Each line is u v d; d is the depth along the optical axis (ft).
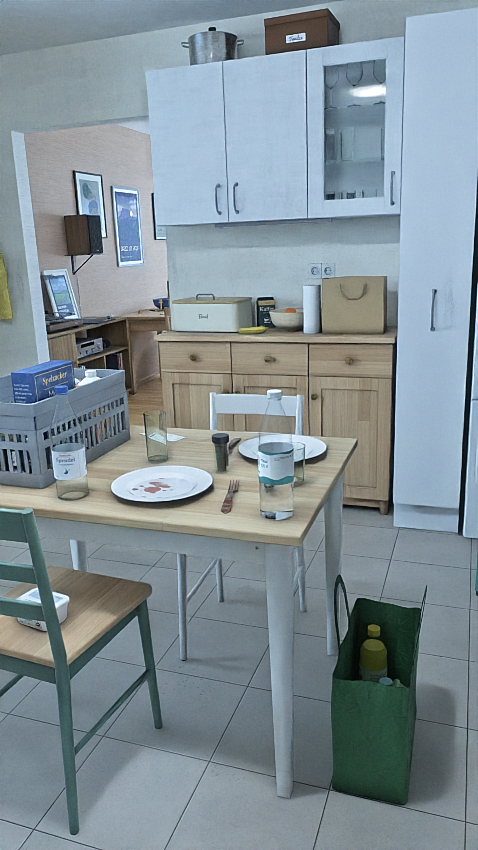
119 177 20.135
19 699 6.819
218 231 11.941
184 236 12.179
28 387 5.662
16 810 5.462
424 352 9.454
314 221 10.505
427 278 9.174
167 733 6.259
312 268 11.532
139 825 5.274
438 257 9.055
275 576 4.896
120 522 5.076
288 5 10.416
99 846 5.102
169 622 8.108
